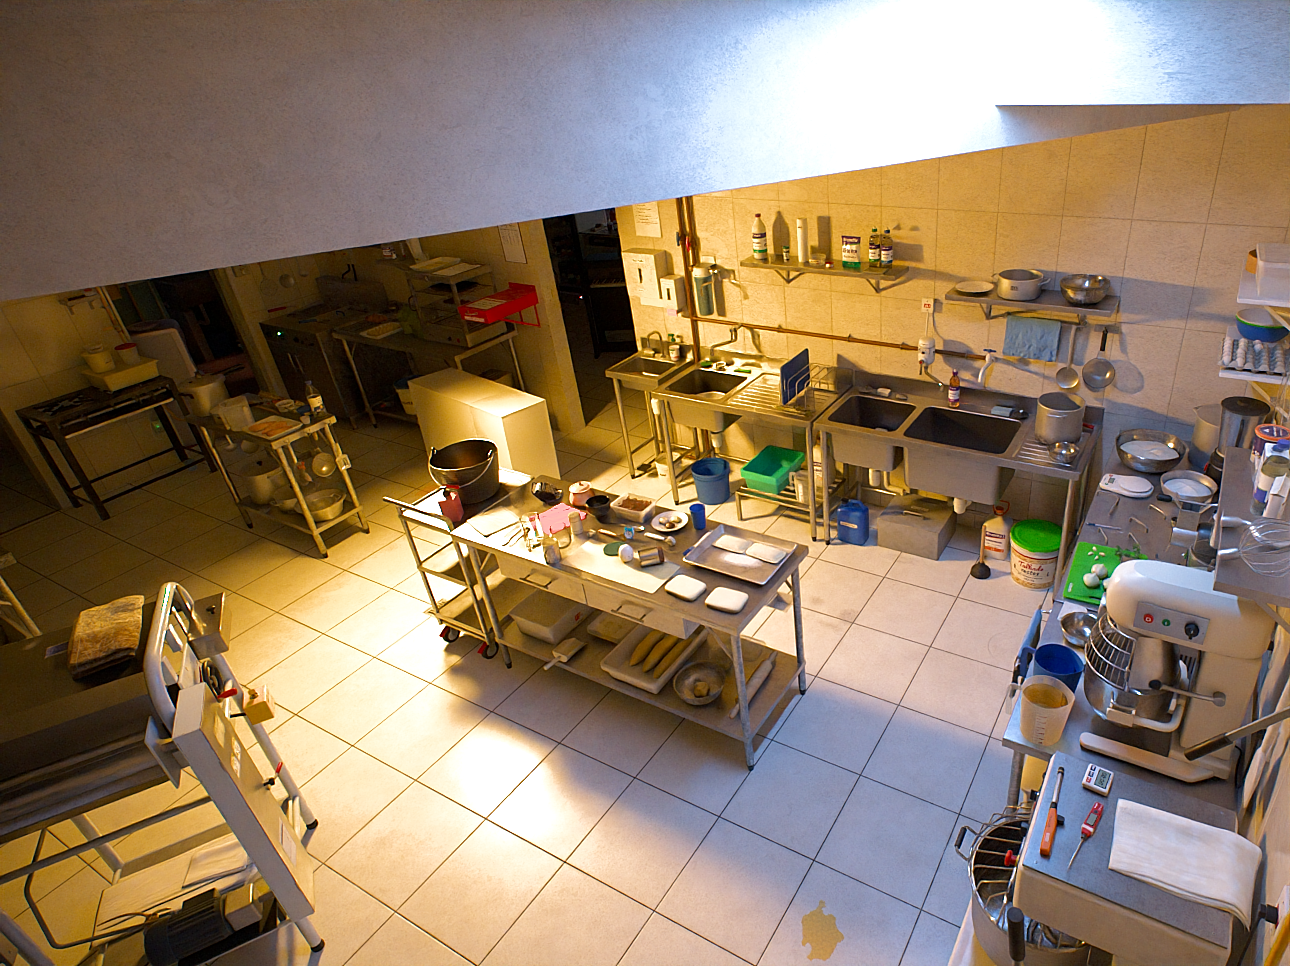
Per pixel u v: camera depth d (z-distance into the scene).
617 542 3.512
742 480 5.706
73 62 1.514
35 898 3.101
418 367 7.098
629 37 2.001
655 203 5.027
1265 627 2.039
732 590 3.151
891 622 4.282
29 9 1.450
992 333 4.367
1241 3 2.241
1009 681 3.861
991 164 3.954
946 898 2.925
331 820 3.351
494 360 6.539
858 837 3.162
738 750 3.573
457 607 4.261
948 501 4.893
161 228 1.682
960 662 3.991
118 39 1.533
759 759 3.523
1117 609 2.220
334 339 6.428
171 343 6.310
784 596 4.556
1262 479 2.293
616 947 2.826
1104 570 3.096
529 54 1.902
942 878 2.993
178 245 1.708
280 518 5.128
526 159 1.993
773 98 2.261
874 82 2.405
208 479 6.119
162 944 2.439
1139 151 3.621
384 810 3.383
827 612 4.380
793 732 3.649
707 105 2.172
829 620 4.321
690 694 3.588
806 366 4.807
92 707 2.190
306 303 7.093
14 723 2.131
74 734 2.179
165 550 5.262
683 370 5.390
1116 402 4.217
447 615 4.206
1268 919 1.608
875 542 4.947
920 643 4.127
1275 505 2.157
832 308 4.776
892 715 3.709
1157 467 3.741
